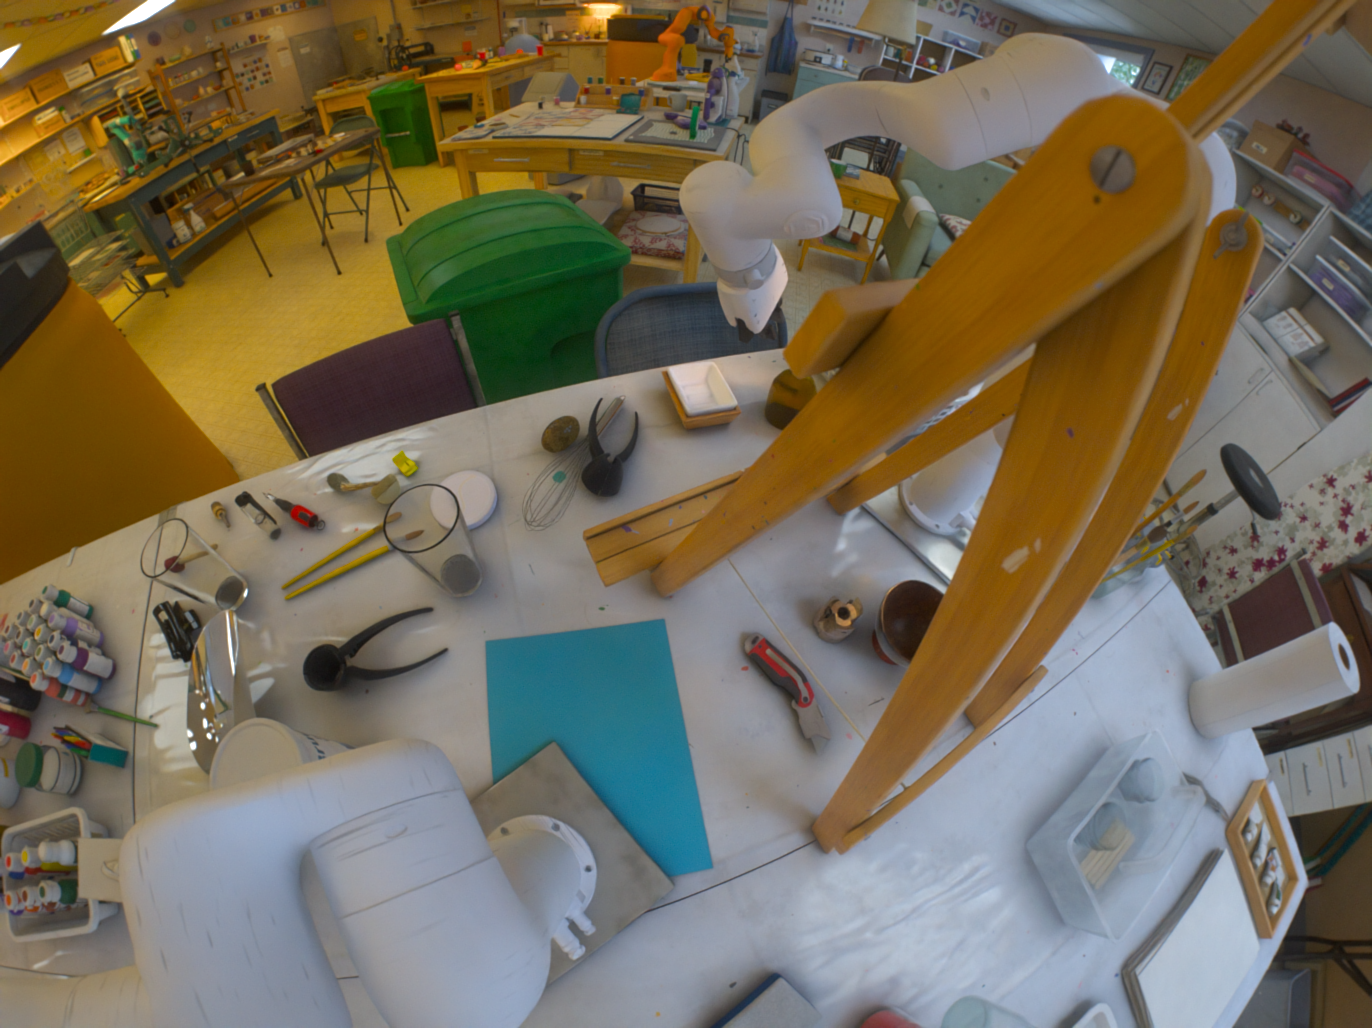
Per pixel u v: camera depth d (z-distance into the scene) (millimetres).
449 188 3040
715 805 471
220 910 119
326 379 688
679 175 1514
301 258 2457
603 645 559
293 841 167
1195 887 366
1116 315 86
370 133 2007
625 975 369
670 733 509
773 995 341
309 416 710
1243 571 1207
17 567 613
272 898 143
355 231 2644
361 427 776
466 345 784
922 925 397
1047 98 210
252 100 3484
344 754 199
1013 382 355
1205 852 398
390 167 3475
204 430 1617
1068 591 352
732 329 956
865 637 584
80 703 400
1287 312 1103
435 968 145
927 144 291
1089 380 100
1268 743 1063
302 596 555
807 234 382
